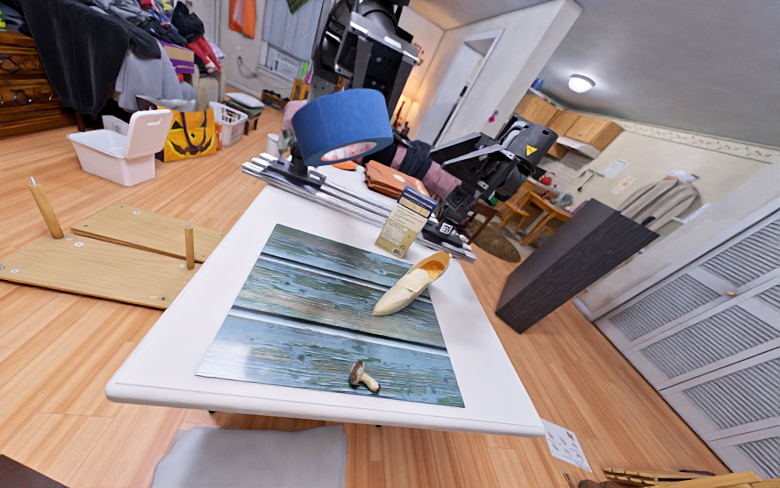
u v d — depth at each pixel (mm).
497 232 3982
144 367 304
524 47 2163
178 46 1943
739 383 1797
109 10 1601
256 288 455
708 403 1900
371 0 315
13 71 1338
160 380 301
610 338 2556
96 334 881
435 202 655
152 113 1299
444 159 406
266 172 754
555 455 1261
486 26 2841
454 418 421
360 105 250
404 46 309
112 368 828
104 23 1329
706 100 2233
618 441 1517
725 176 2624
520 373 1630
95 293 940
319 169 1045
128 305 995
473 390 481
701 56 1760
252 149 2630
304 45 3954
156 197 1518
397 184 1144
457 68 3431
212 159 2137
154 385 295
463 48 3294
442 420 411
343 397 372
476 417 438
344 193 925
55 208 1190
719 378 1880
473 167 383
